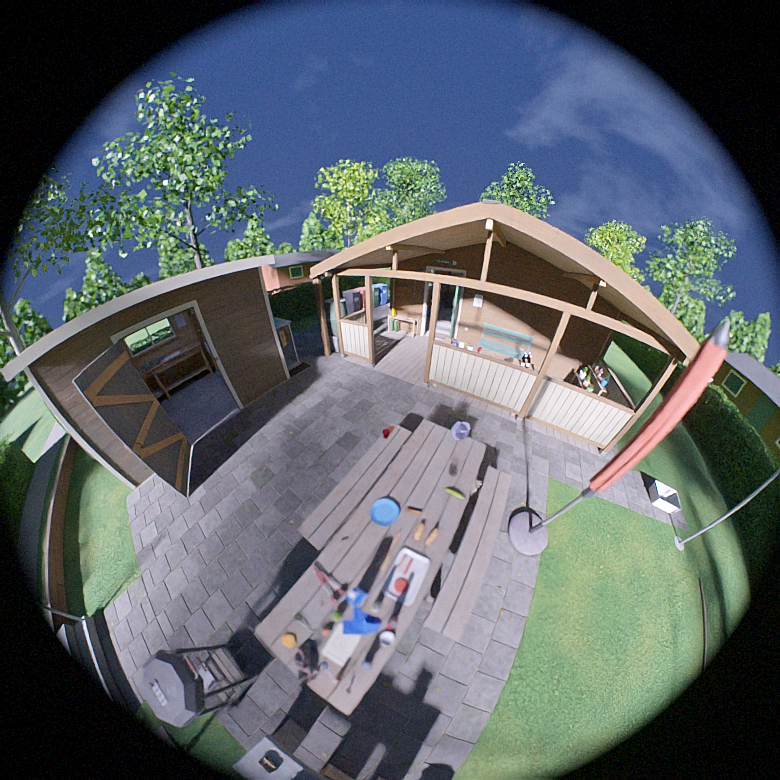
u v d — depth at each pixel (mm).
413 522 1358
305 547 1715
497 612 1221
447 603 1085
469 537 1484
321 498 2176
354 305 7429
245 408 3349
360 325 4019
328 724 490
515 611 1197
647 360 5181
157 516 1573
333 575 1042
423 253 4382
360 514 1399
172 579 1106
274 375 3764
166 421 2042
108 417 1006
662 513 1496
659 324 1234
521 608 1208
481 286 2463
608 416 2236
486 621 1173
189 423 2936
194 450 2497
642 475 2066
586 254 1428
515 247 3475
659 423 637
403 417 3293
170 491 1887
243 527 1769
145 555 1163
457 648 1020
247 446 2684
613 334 3068
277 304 6386
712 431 1907
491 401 3345
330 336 4887
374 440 2909
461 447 1916
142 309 1481
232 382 3011
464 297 4751
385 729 494
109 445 1383
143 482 1858
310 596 919
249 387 3342
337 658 648
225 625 965
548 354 2399
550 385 2614
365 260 3684
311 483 2320
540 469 2440
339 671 590
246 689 576
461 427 1918
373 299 8273
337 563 1107
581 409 2469
